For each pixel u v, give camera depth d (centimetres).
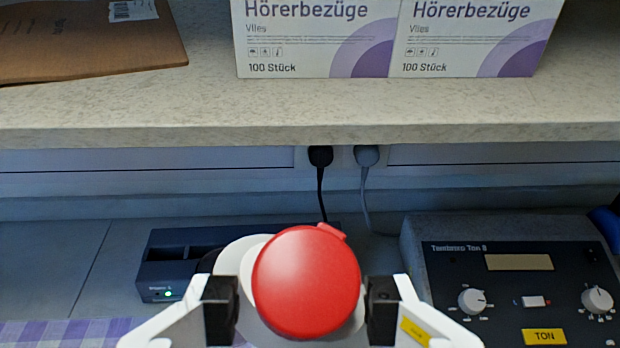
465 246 60.4
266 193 73.8
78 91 30.7
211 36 40.6
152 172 62.3
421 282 57.3
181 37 40.2
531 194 77.3
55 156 59.2
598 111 30.4
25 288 62.4
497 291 56.6
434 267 58.3
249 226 65.9
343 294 11.3
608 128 29.9
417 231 61.9
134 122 27.5
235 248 16.0
